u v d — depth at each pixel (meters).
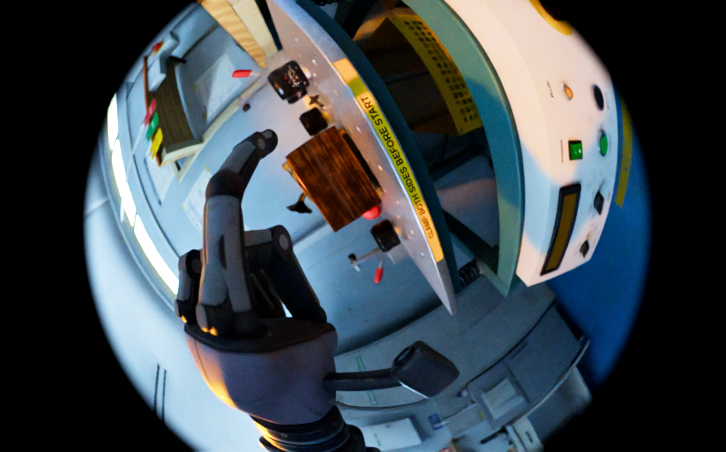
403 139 0.164
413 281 1.146
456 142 0.788
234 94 0.399
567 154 0.068
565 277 0.501
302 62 0.167
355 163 0.262
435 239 0.204
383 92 0.138
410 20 0.141
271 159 0.629
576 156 0.058
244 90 0.410
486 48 0.061
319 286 0.972
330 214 0.278
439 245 0.210
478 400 0.452
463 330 0.928
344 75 0.107
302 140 0.632
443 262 0.228
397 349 1.053
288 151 0.636
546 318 0.550
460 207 0.975
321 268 0.920
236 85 0.379
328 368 0.065
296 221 0.776
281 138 0.603
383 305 1.186
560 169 0.083
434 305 1.380
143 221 0.375
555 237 0.124
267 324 0.056
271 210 0.722
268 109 0.526
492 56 0.064
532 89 0.055
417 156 0.176
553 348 0.343
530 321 0.646
